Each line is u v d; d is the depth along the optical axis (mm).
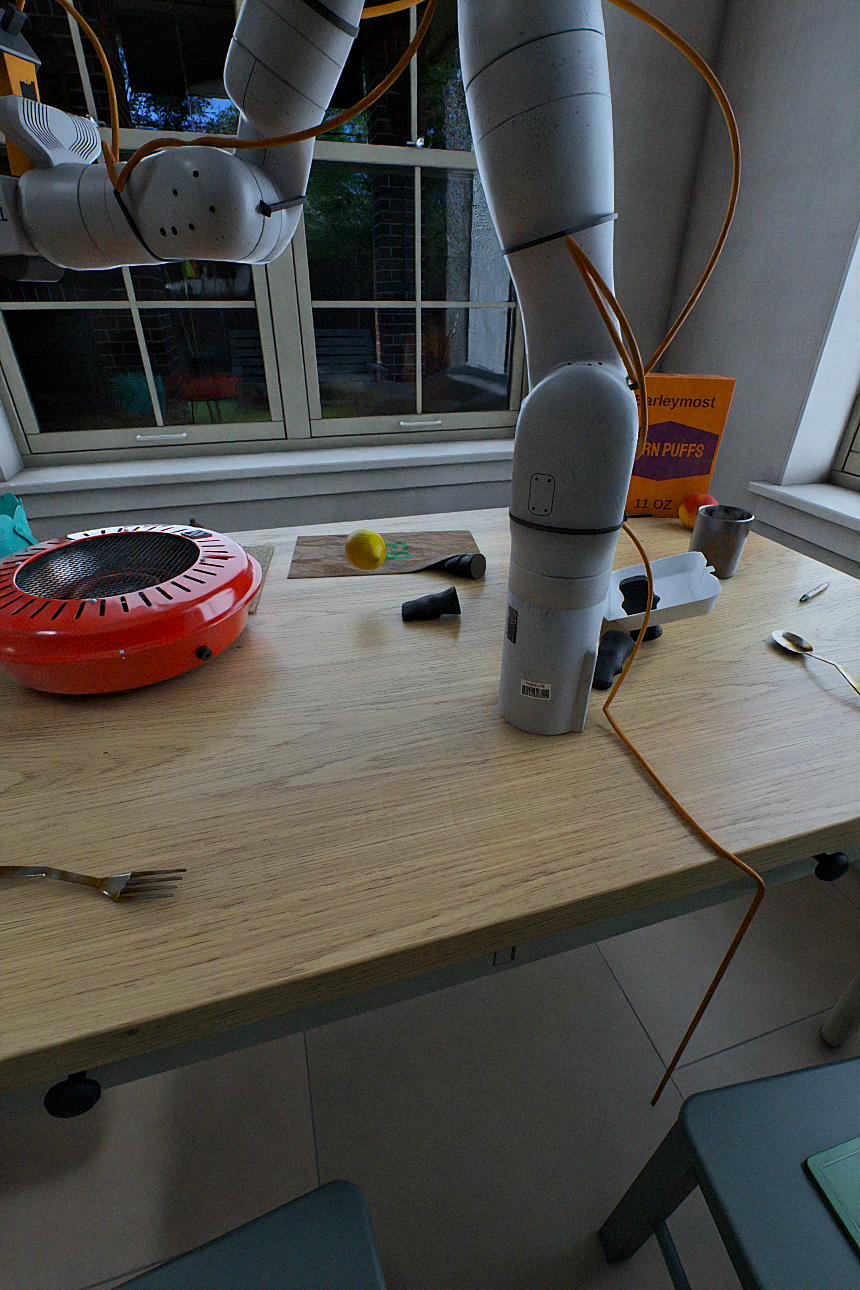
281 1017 447
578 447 419
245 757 538
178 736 563
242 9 360
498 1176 851
